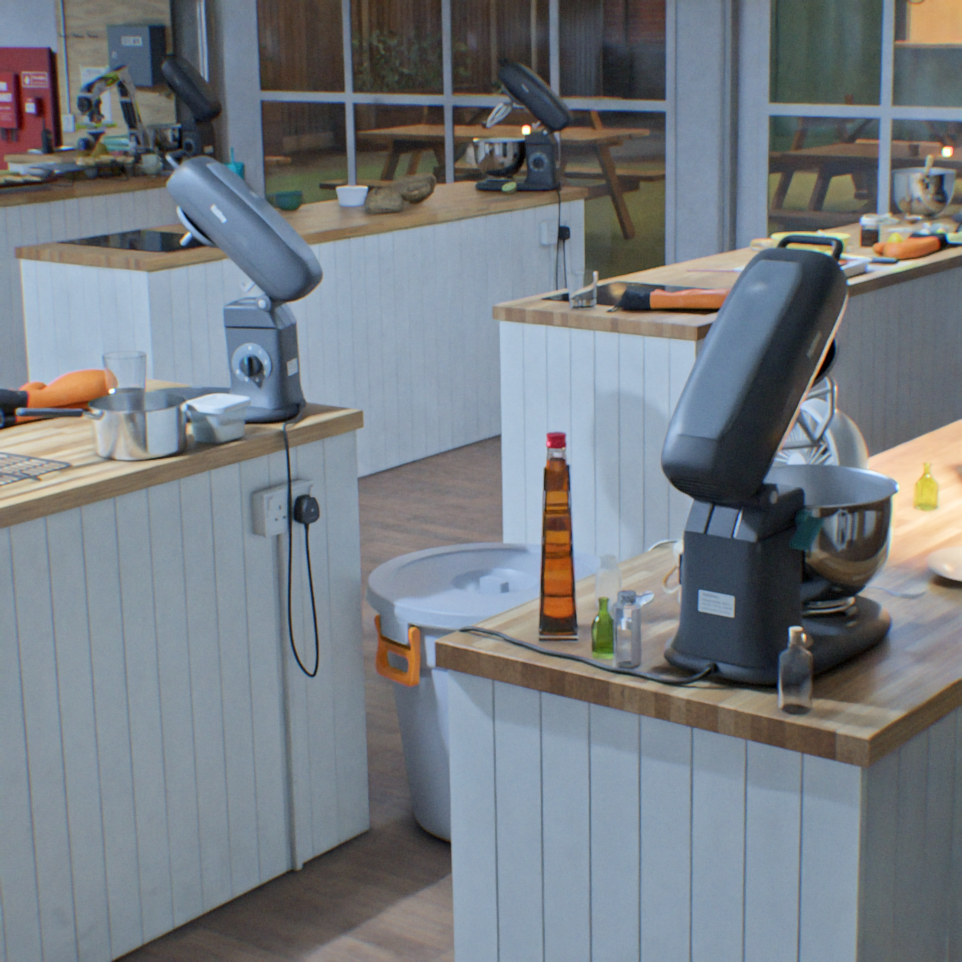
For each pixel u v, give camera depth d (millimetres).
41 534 3536
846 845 2395
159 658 3805
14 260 8541
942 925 2618
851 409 5827
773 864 2464
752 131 8448
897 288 5959
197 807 3943
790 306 2471
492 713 2688
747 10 8350
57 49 10725
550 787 2653
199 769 3931
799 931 2463
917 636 2685
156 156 9152
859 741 2342
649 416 5225
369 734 4935
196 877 3965
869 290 5792
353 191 7843
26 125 10972
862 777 2368
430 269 7635
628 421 5268
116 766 3753
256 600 3997
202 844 3966
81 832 3705
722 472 2395
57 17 10676
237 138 10218
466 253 7796
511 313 5411
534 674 2615
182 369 6676
